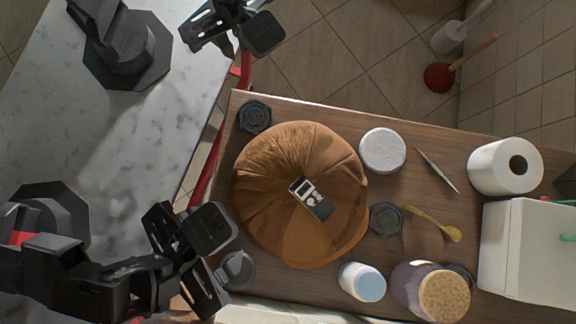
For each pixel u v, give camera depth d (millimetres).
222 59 1027
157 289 448
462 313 698
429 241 876
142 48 935
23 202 855
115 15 885
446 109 1806
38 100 981
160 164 968
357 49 1838
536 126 1269
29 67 996
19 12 1785
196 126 990
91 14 818
